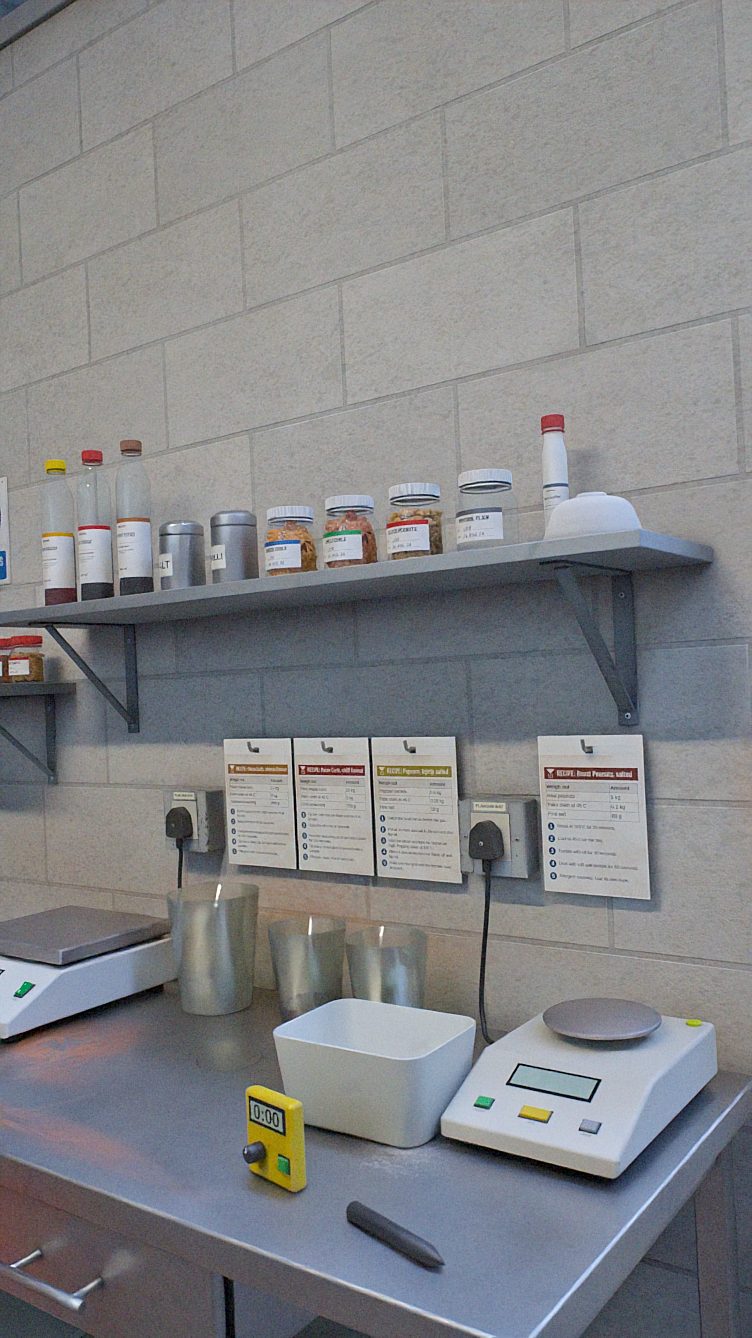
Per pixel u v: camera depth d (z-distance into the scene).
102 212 1.940
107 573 1.765
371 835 1.574
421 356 1.531
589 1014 1.198
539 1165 1.035
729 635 1.275
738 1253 1.281
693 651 1.301
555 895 1.418
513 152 1.437
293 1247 0.904
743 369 1.260
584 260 1.378
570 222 1.389
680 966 1.318
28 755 2.007
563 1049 1.150
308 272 1.653
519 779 1.448
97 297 1.952
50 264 2.032
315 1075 1.131
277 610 1.703
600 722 1.376
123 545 1.700
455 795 1.485
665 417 1.317
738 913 1.274
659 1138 1.082
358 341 1.598
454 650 1.506
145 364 1.878
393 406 1.562
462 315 1.489
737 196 1.260
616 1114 1.025
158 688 1.872
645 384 1.332
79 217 1.979
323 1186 1.012
